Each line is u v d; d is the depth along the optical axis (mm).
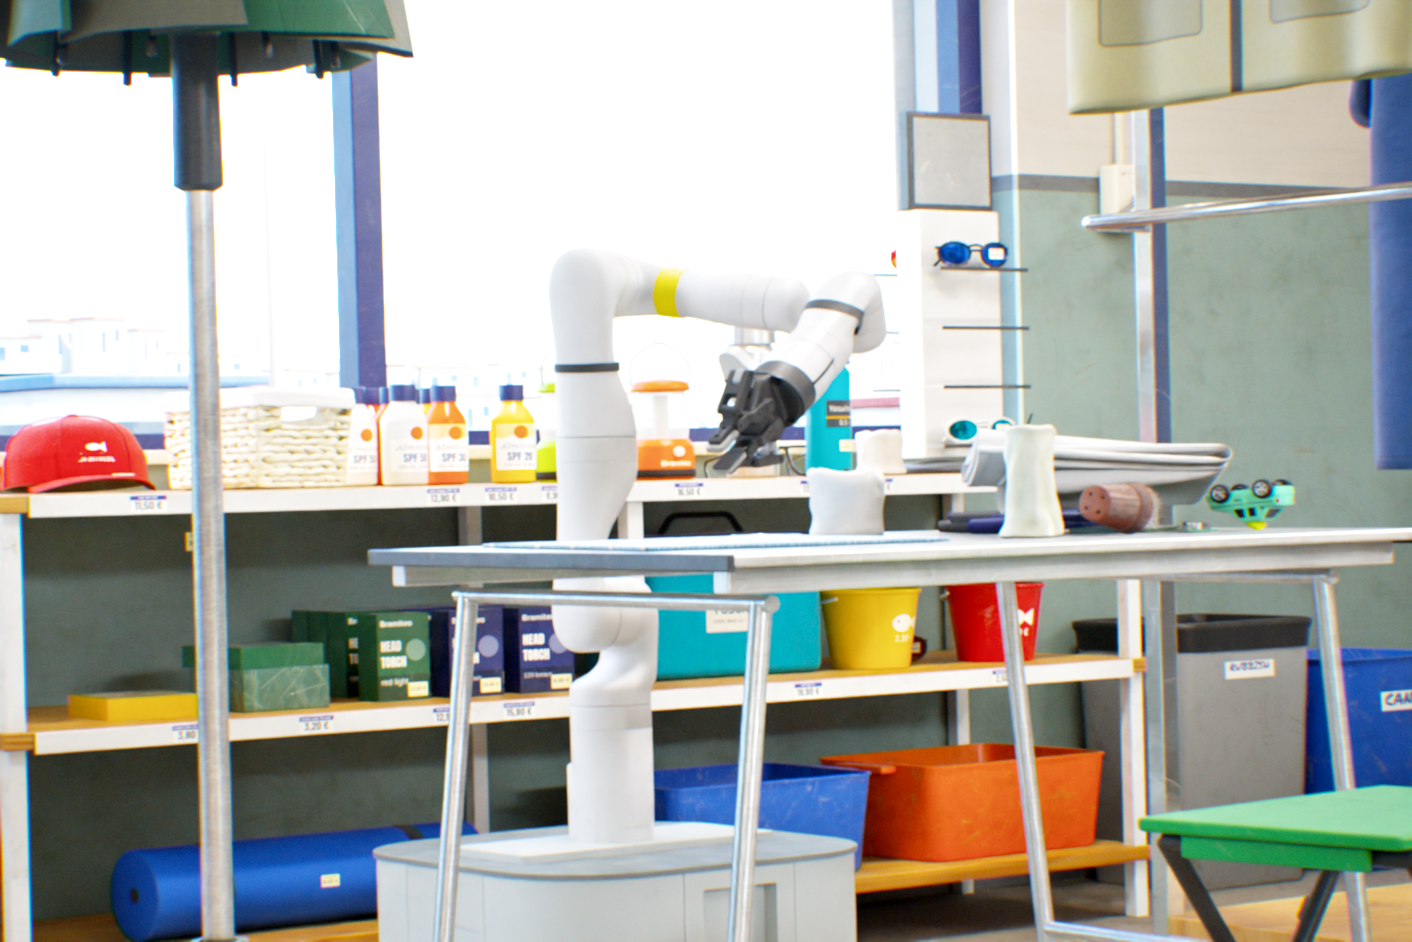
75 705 4478
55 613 4728
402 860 3897
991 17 5812
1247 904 3884
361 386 5111
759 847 3929
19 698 4227
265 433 4477
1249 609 6078
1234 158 6068
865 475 3303
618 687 3928
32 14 2679
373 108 5128
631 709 3932
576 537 3924
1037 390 5791
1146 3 3629
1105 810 5740
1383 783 5856
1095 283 5871
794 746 5479
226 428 4524
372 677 4647
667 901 3729
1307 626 5736
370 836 4633
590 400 3916
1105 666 5270
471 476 5127
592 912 3702
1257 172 6101
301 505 4446
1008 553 2963
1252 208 3535
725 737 5399
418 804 5067
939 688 5075
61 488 4563
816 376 3704
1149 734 3807
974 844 5184
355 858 4588
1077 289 5847
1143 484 3275
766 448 3690
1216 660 5619
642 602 2996
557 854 3833
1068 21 3689
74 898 4741
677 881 3738
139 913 4447
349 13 2710
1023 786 3631
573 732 3954
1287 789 5722
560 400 3938
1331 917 3762
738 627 5044
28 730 4255
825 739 5516
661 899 3725
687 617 4999
